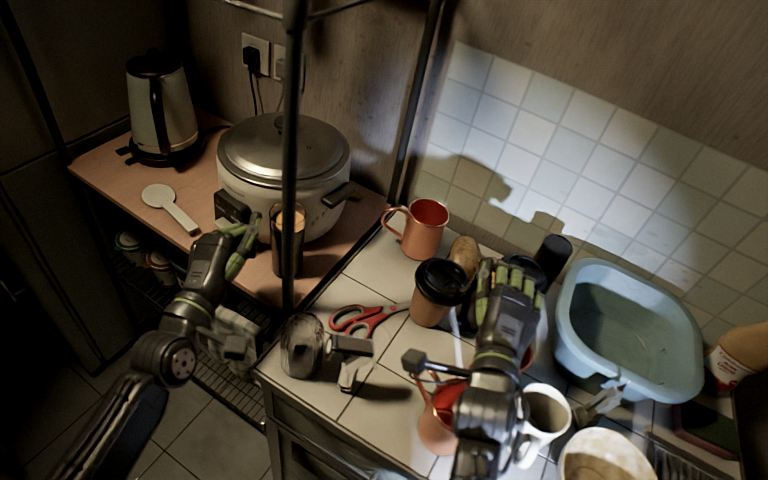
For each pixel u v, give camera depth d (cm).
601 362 60.6
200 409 135.9
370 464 64.8
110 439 41.7
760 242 64.4
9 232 89.5
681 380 62.7
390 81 84.4
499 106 75.9
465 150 84.6
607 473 58.7
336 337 55.7
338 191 77.5
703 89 57.5
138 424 44.9
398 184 94.4
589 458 59.8
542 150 76.3
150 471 119.5
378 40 80.5
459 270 70.6
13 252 92.3
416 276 69.0
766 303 69.1
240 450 128.9
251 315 129.4
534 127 74.7
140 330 139.2
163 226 82.5
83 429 43.0
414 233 82.0
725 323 75.1
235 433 132.4
